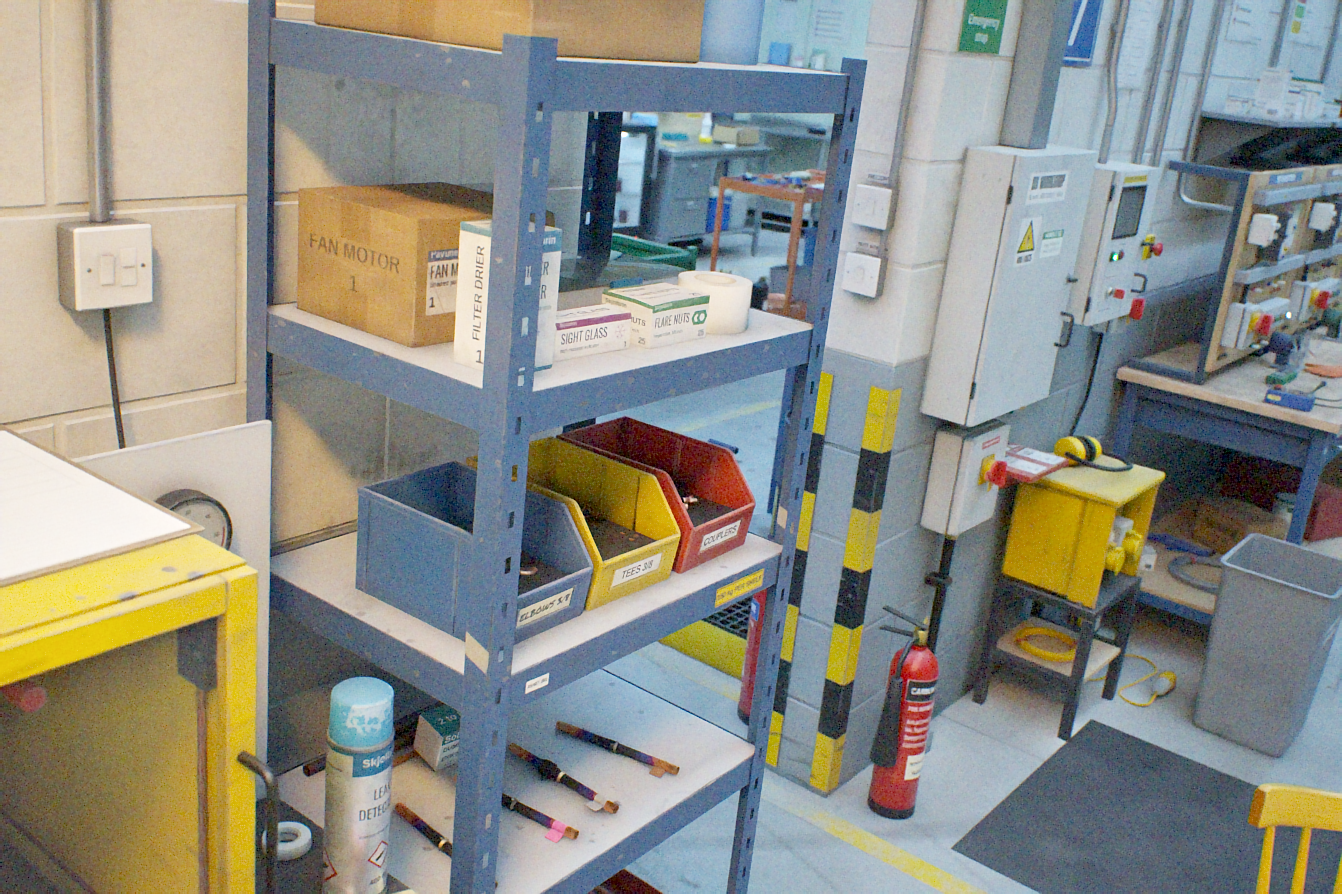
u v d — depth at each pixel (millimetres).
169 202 1462
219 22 1446
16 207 1329
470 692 1407
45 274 1369
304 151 1578
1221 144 4166
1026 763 3593
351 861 1354
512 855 1649
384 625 1504
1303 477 3936
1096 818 3361
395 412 1808
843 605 3174
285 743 1818
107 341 1417
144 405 1507
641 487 1700
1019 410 3646
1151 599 4297
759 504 5262
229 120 1489
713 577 1725
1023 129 3029
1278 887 3156
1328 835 3394
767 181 8118
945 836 3227
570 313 1477
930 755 3577
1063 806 3397
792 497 1802
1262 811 1905
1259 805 1910
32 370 1386
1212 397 4026
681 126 10489
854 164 2940
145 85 1399
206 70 1450
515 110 1212
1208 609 4189
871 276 2916
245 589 1027
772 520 3959
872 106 2887
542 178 1245
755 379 7072
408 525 1506
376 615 1525
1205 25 3975
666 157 9569
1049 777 3524
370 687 1336
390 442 1816
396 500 1598
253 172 1471
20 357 1372
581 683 2074
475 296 1358
